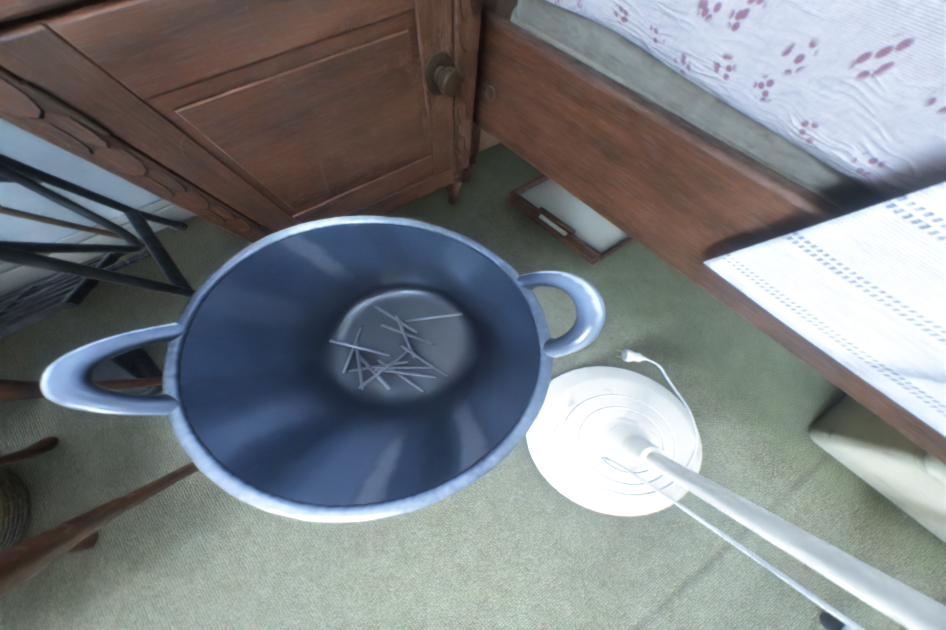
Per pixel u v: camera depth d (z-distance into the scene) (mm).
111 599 392
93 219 404
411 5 229
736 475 438
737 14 175
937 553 403
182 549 411
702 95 227
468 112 370
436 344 507
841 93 166
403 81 286
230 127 241
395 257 398
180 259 579
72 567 405
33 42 153
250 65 213
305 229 299
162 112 210
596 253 505
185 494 435
